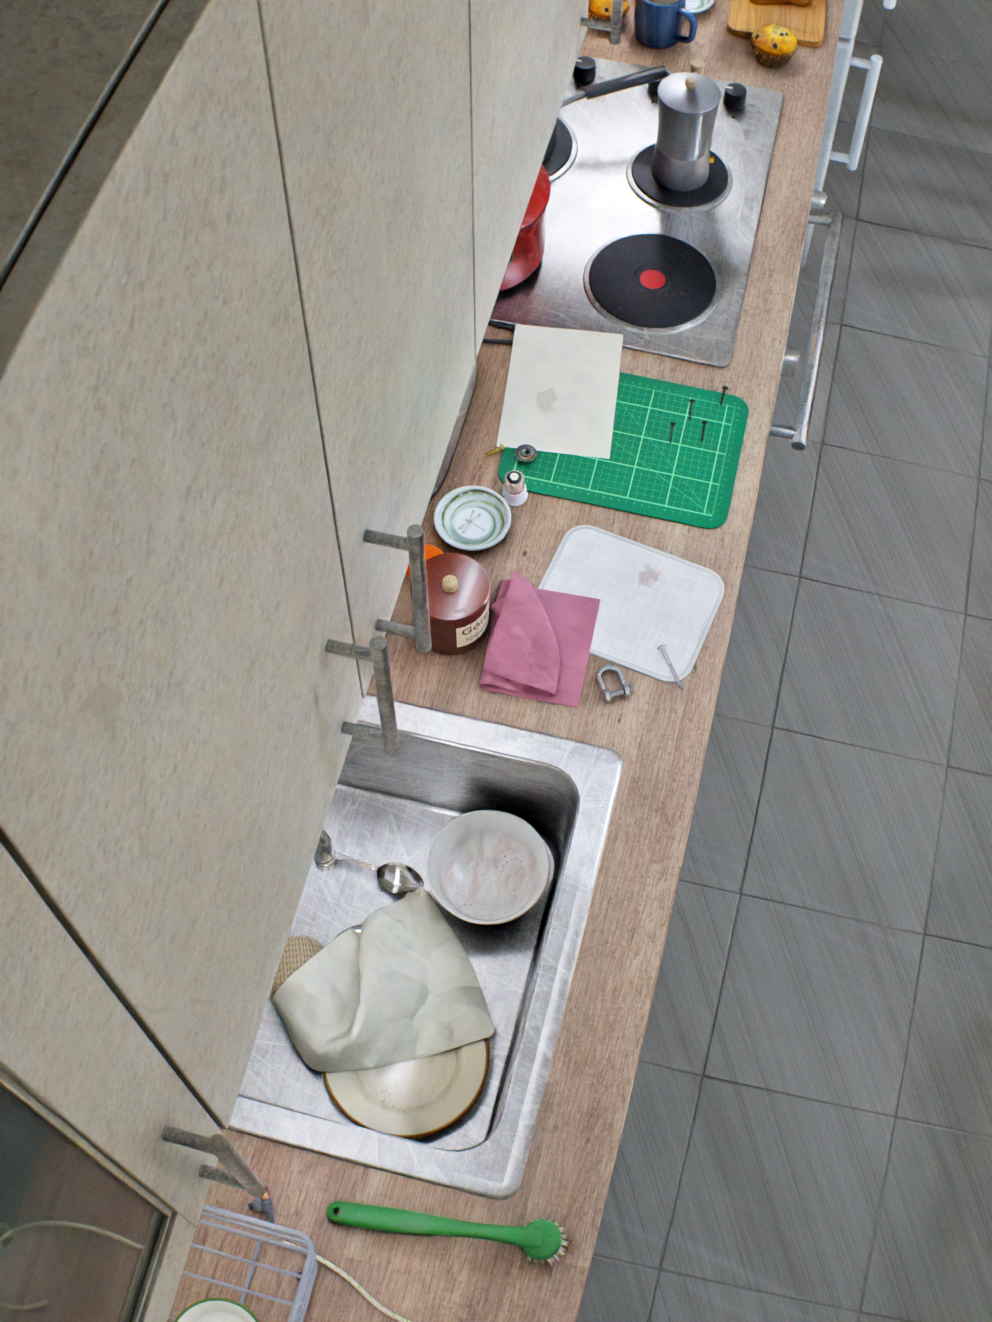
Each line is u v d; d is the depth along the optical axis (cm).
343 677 115.8
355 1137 161.7
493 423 205.6
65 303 54.4
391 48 88.9
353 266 92.4
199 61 60.9
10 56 58.7
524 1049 166.0
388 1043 181.0
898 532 304.7
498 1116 166.5
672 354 210.1
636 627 190.3
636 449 202.9
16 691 58.0
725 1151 248.5
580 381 208.3
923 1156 246.9
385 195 95.8
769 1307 236.1
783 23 242.9
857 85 368.0
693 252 218.0
